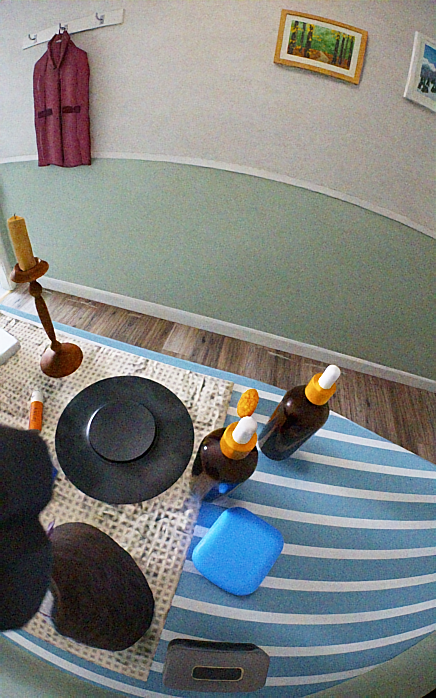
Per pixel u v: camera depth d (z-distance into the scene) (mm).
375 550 181
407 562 164
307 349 1515
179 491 225
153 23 600
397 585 148
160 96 831
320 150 833
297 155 876
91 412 269
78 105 849
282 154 891
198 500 220
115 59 730
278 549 177
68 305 1674
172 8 543
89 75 756
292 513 215
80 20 577
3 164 1170
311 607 147
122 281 1571
